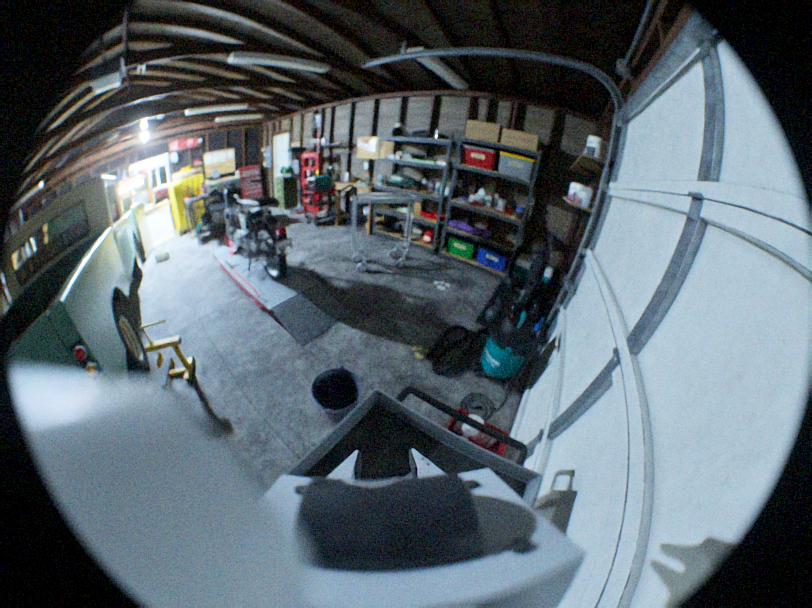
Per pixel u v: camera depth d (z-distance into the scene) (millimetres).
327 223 4419
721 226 151
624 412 348
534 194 2789
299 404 1344
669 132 313
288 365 1588
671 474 133
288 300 1974
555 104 1928
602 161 1084
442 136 3078
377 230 3967
